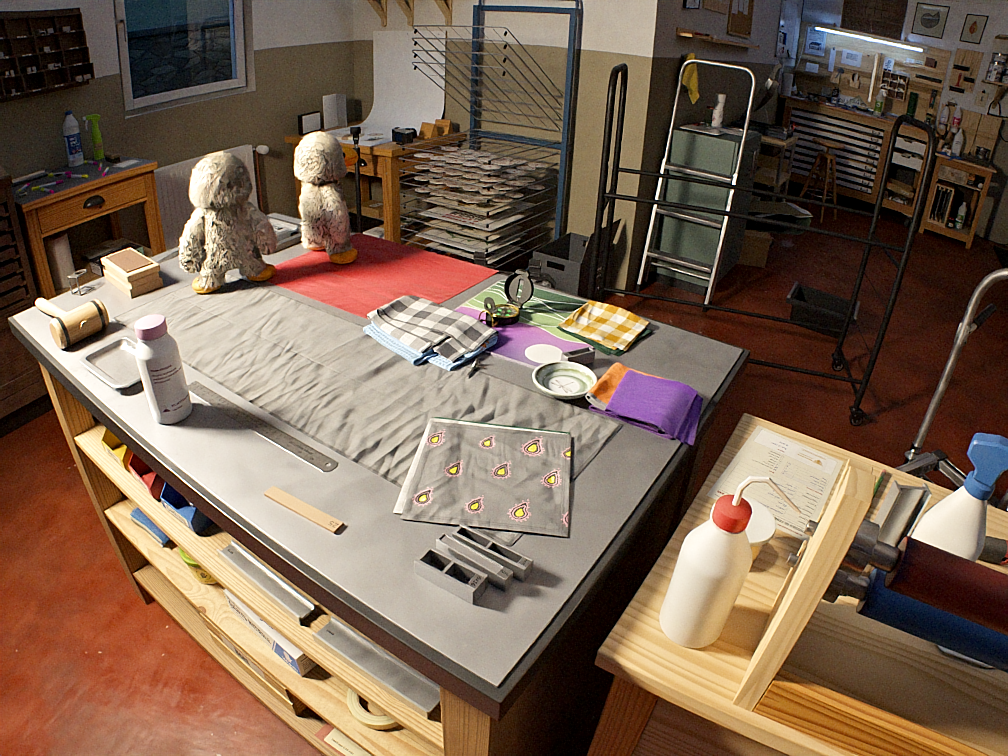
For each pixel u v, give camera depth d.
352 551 0.657
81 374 0.932
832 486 0.823
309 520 0.691
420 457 0.791
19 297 2.038
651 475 0.781
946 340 3.223
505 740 0.701
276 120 3.465
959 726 0.492
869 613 0.541
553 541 0.682
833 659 0.580
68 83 2.238
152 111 2.791
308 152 1.219
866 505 0.388
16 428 2.199
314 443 0.812
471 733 0.660
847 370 2.584
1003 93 4.755
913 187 5.619
